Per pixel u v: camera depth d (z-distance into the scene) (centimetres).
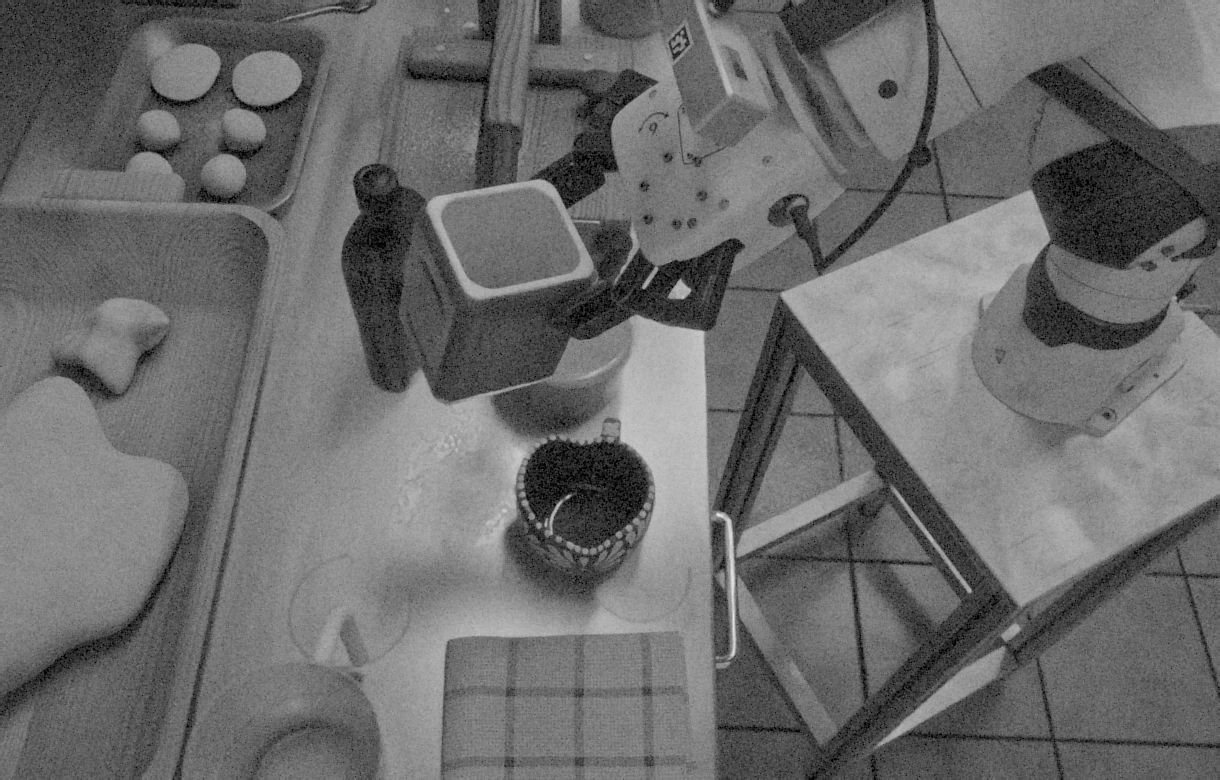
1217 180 44.7
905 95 43.8
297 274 93.5
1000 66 43.2
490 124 86.4
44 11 103.2
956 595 175.8
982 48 42.4
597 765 71.6
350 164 101.1
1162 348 99.5
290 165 97.5
